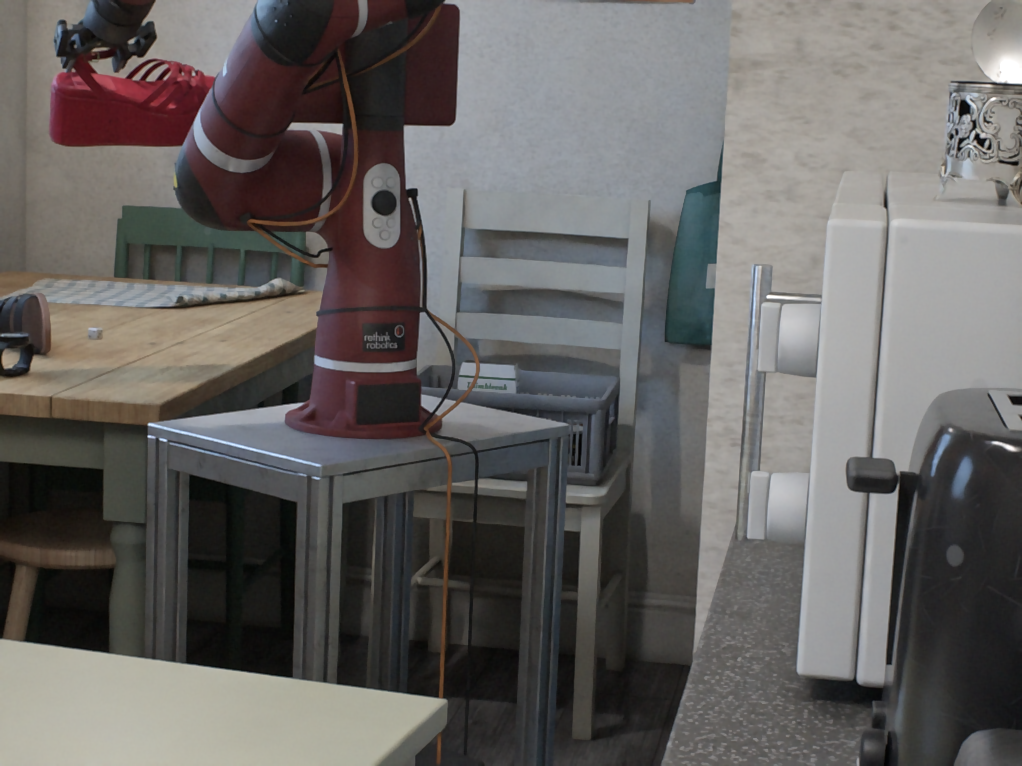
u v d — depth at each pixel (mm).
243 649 4281
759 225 1568
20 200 4380
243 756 1393
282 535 4307
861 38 1535
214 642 4321
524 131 4207
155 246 4375
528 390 4076
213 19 4281
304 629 2589
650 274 4207
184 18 4291
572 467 3816
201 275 4368
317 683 1555
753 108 1556
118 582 2965
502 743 3781
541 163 4211
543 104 4192
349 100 2509
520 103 4200
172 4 4291
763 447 1593
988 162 1186
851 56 1538
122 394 2917
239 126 2558
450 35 2796
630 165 4181
